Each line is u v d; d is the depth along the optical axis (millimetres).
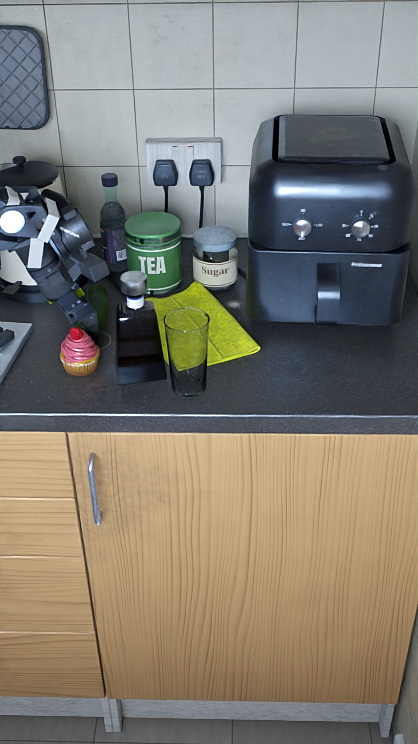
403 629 1547
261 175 1295
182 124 1608
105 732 1814
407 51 1516
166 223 1524
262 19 1491
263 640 1579
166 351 1392
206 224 1730
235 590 1497
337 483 1337
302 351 1390
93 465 1297
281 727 1817
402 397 1284
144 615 1546
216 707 1808
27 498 1381
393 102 1570
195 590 1500
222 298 1535
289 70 1542
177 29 1506
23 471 1344
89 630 1579
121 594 1513
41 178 1448
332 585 1481
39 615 1558
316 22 1491
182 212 1716
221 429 1273
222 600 1514
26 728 1825
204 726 1822
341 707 1794
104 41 1522
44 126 1619
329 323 1329
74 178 1679
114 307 1516
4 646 1617
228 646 1593
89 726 1826
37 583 1504
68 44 1527
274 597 1505
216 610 1531
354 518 1381
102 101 1587
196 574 1475
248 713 1818
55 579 1496
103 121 1609
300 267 1351
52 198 1423
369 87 1555
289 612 1528
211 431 1276
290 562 1449
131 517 1396
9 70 1520
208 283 1536
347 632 1557
